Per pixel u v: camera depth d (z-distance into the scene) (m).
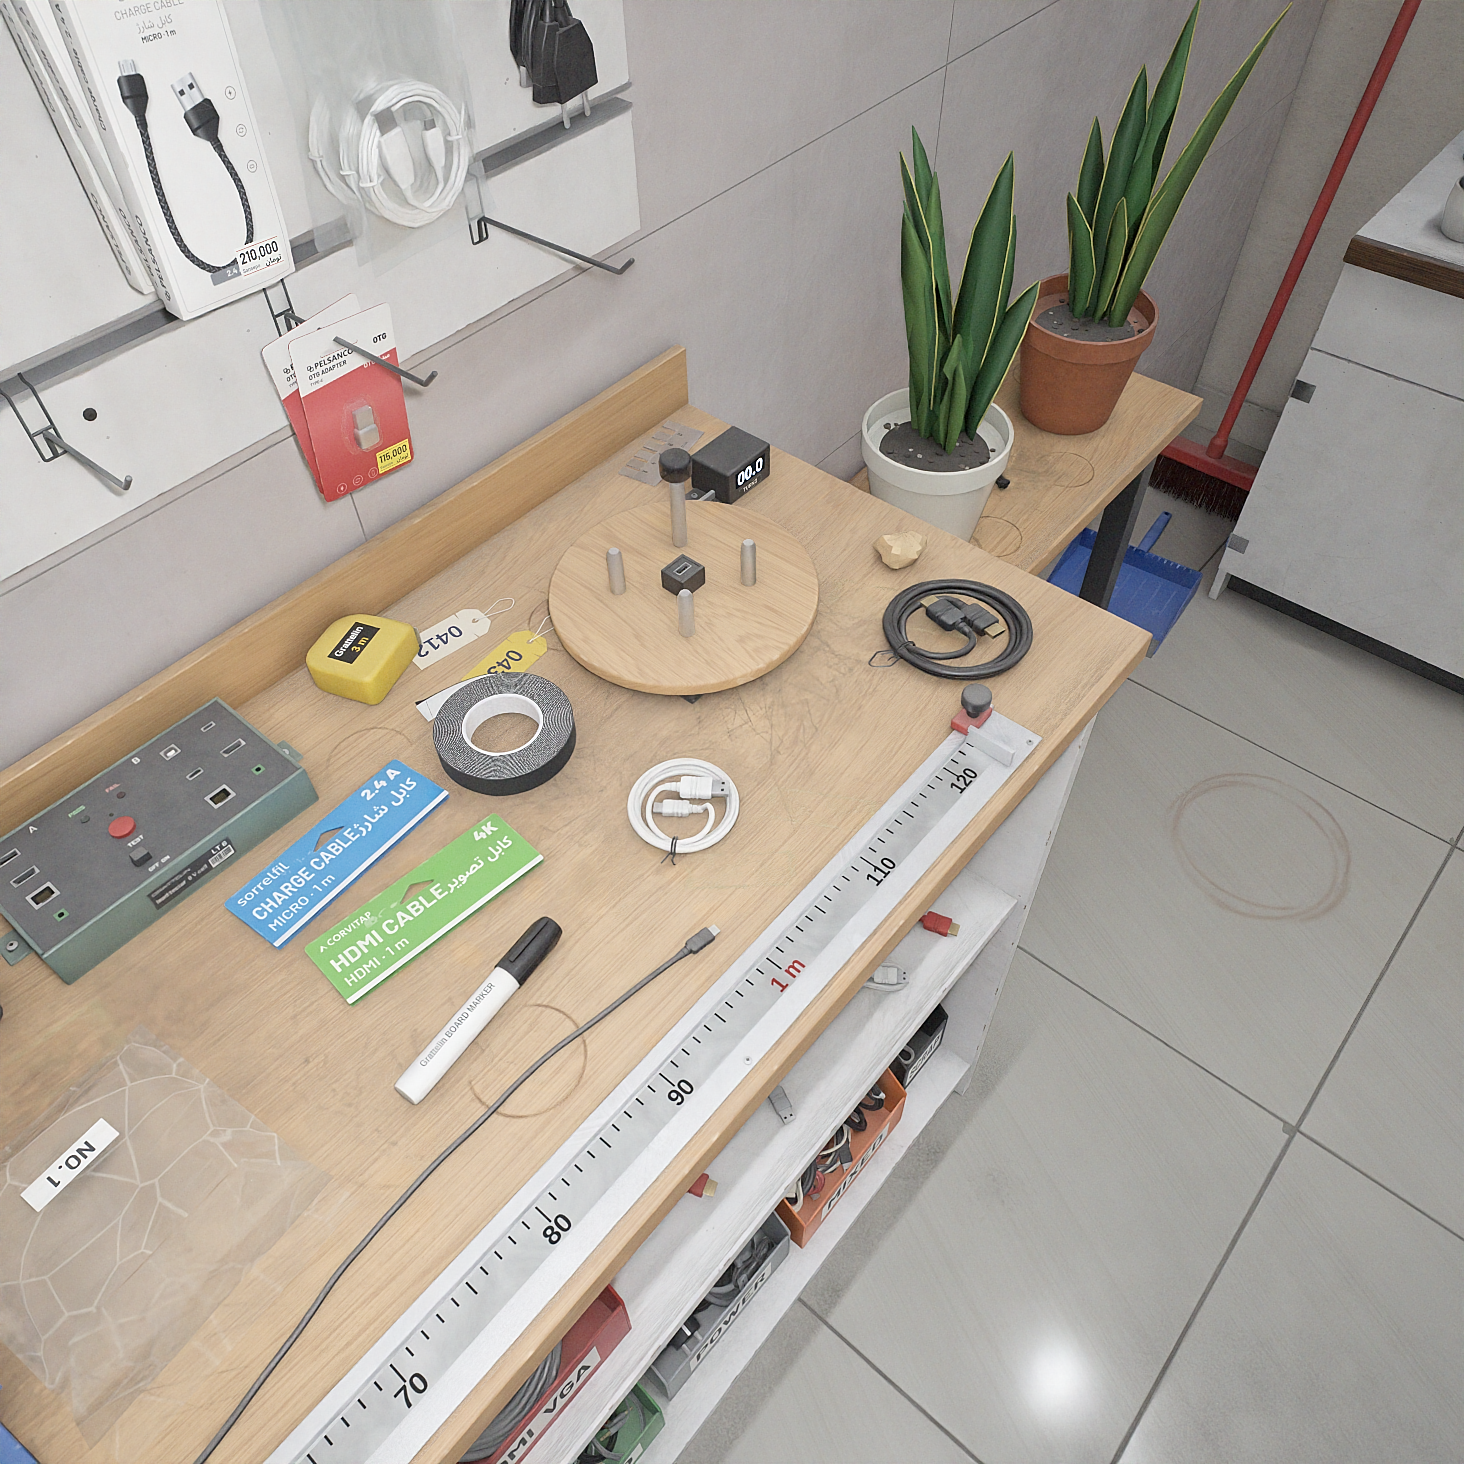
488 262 0.834
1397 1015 1.674
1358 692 2.069
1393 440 1.810
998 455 1.323
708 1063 0.690
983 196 1.404
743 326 1.160
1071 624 0.924
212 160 0.569
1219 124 1.283
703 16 0.919
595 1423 0.924
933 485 1.266
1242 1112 1.586
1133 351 1.432
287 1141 0.667
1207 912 1.786
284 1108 0.679
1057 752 0.859
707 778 0.810
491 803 0.819
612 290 0.991
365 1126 0.672
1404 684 2.079
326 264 0.737
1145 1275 1.456
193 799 0.781
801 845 0.792
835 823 0.803
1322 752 1.983
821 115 1.091
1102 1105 1.594
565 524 1.012
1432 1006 1.682
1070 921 1.780
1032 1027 1.669
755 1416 1.364
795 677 0.892
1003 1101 1.600
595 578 0.930
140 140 0.540
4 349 0.618
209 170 0.570
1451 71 1.922
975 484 1.274
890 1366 1.395
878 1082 1.453
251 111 0.572
